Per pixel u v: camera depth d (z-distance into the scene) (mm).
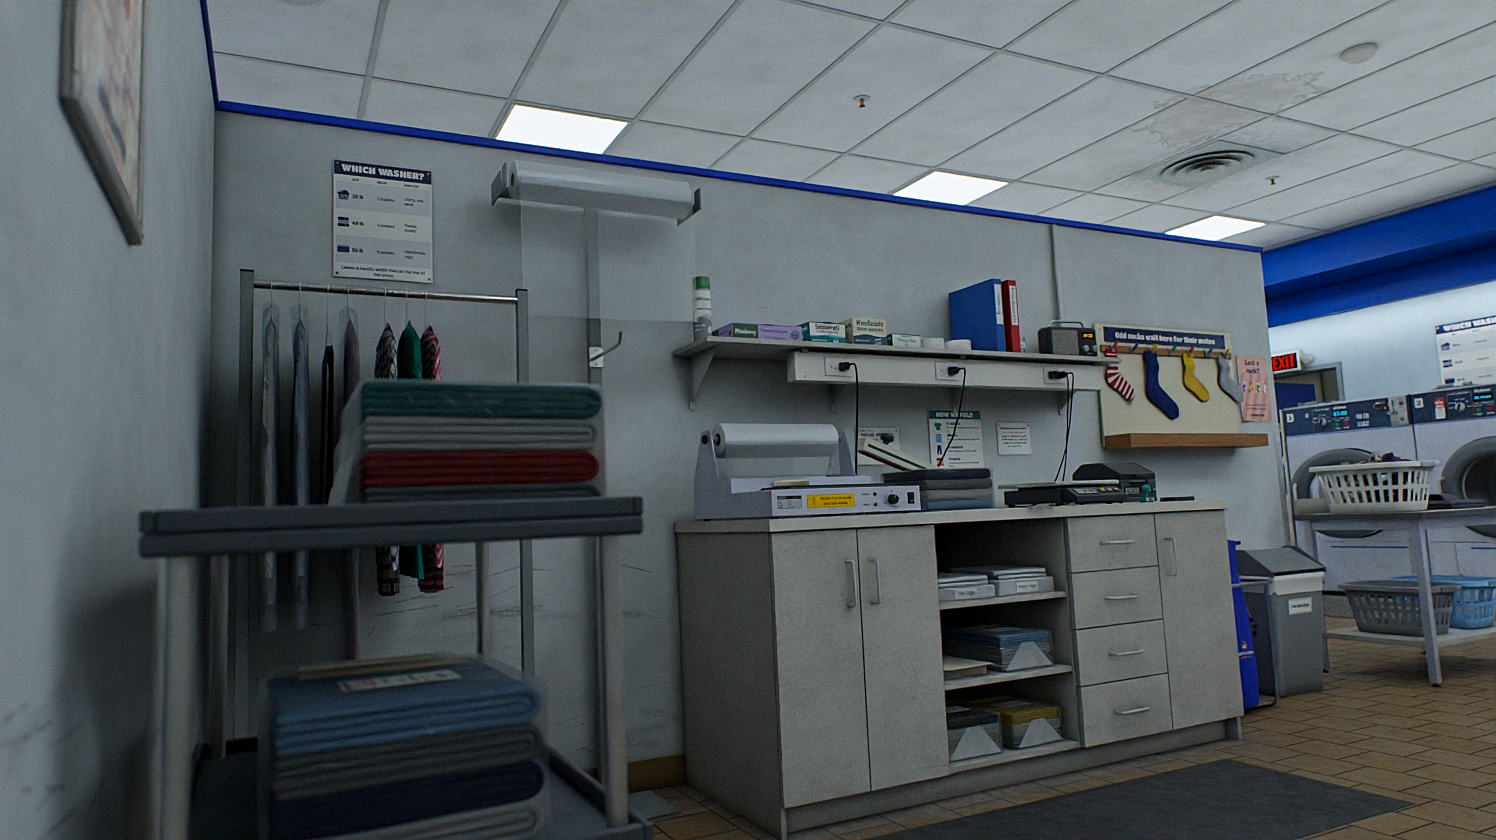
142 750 1376
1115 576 3274
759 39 3832
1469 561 6053
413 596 2906
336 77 4002
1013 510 3088
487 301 2815
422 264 3029
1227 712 3447
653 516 3289
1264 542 4735
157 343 1500
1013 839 2522
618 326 3312
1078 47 4012
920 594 2897
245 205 2821
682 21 3668
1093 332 4086
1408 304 8044
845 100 4434
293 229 2873
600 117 4489
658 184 3159
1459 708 3841
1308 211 6482
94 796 1004
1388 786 2873
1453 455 6104
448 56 3864
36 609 748
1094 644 3194
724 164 5176
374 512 936
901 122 4713
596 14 3591
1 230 641
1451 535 6148
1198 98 4567
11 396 670
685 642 3237
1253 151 5295
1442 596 4482
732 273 3542
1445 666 4749
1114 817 2664
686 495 3354
